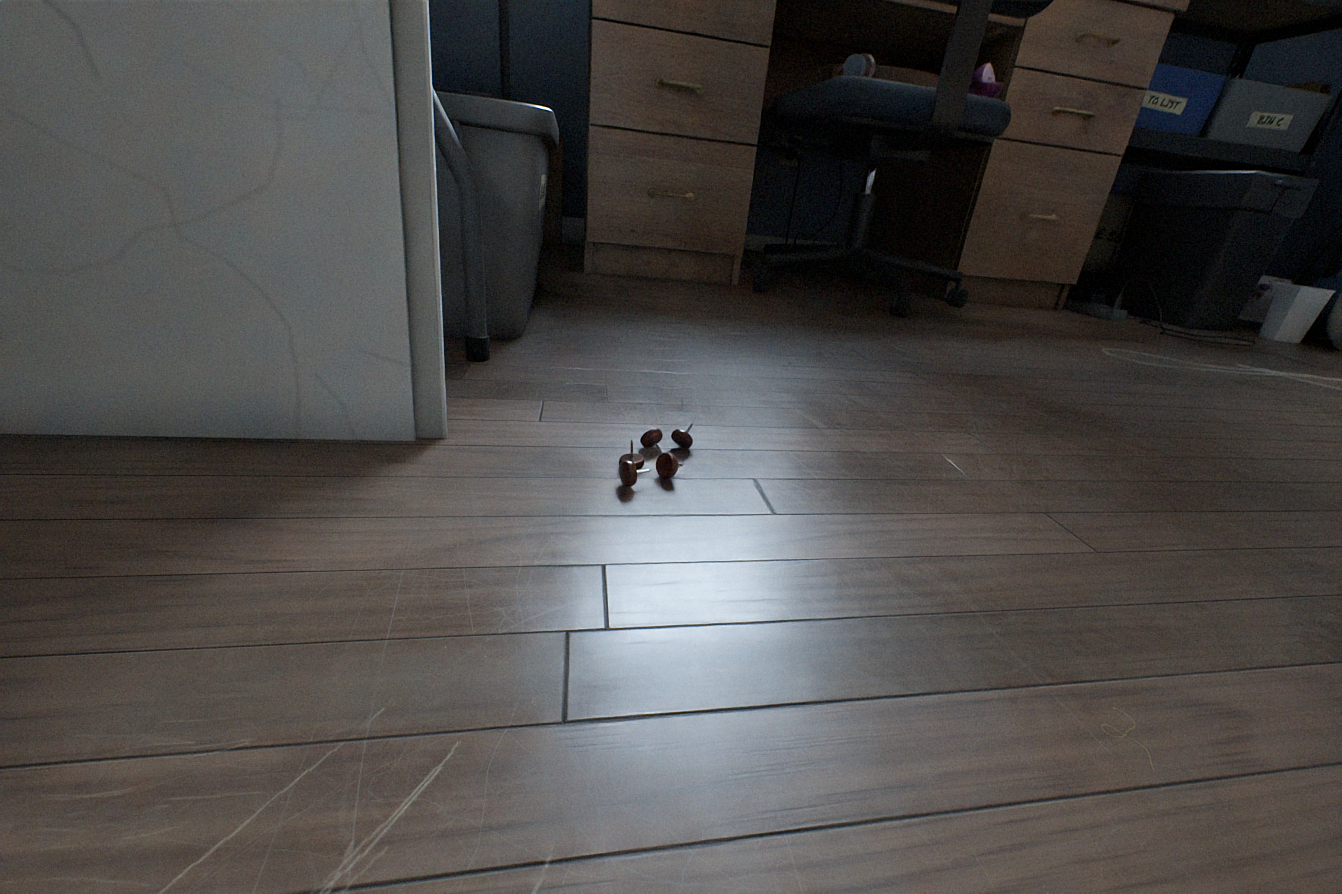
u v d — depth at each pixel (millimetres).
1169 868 222
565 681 273
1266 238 1505
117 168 394
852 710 275
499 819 213
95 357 424
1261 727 292
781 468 511
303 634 283
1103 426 717
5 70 369
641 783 231
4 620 272
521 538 375
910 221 1760
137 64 380
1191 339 1413
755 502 450
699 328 983
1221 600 392
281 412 459
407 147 428
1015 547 429
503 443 500
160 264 415
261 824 203
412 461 454
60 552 319
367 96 409
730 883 201
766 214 2032
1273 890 218
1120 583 399
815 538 412
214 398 447
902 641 323
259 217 418
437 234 449
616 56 1204
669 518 416
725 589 349
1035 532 453
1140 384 940
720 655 299
